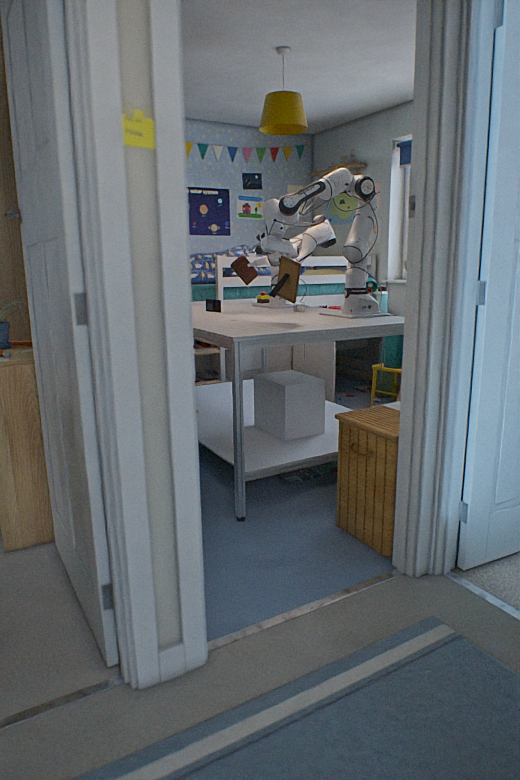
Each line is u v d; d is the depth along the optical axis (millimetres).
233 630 1651
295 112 3122
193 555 1417
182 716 1331
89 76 1075
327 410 3257
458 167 1609
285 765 1186
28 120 1470
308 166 5355
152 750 1225
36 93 1342
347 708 1340
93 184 1127
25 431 2063
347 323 2578
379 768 1174
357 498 2159
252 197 5112
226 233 5050
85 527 1481
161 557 1385
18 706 1360
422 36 1554
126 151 1147
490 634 1611
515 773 1151
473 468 1848
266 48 3138
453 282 1694
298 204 2600
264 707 1346
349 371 5284
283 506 2500
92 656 1542
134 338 1223
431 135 1592
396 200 4568
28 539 2148
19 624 1682
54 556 2084
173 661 1449
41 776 1166
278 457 2479
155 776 1159
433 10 1522
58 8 1118
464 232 1658
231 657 1536
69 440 1545
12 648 1573
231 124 4866
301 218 5432
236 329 2395
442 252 1662
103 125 1101
